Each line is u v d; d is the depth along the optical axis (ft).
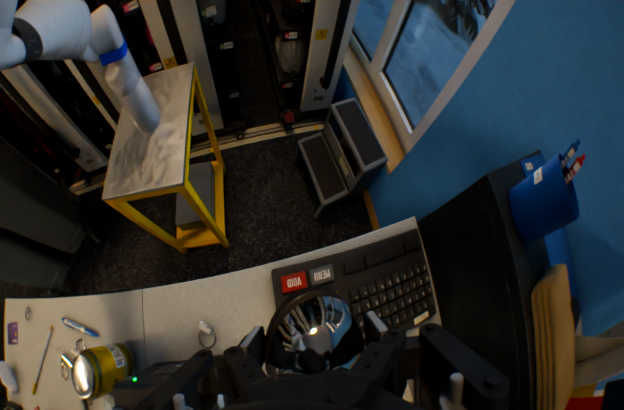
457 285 0.859
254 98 5.160
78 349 0.934
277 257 3.838
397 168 2.997
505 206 0.575
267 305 1.074
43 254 2.685
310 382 0.224
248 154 4.589
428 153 2.262
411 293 0.989
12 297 3.239
